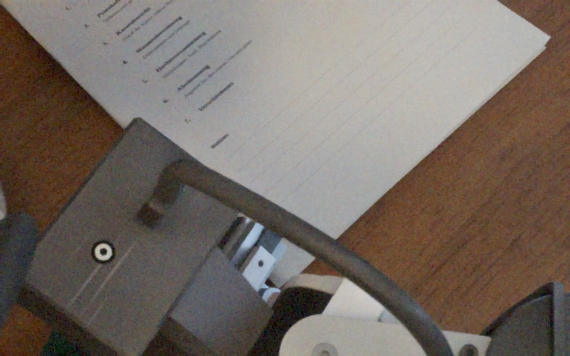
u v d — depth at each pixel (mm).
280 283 515
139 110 577
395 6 580
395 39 570
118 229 295
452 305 494
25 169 576
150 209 284
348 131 546
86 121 585
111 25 611
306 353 294
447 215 517
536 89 542
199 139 561
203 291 305
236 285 313
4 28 629
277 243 447
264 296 437
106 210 296
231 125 562
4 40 625
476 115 541
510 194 516
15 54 618
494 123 537
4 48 622
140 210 292
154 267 295
